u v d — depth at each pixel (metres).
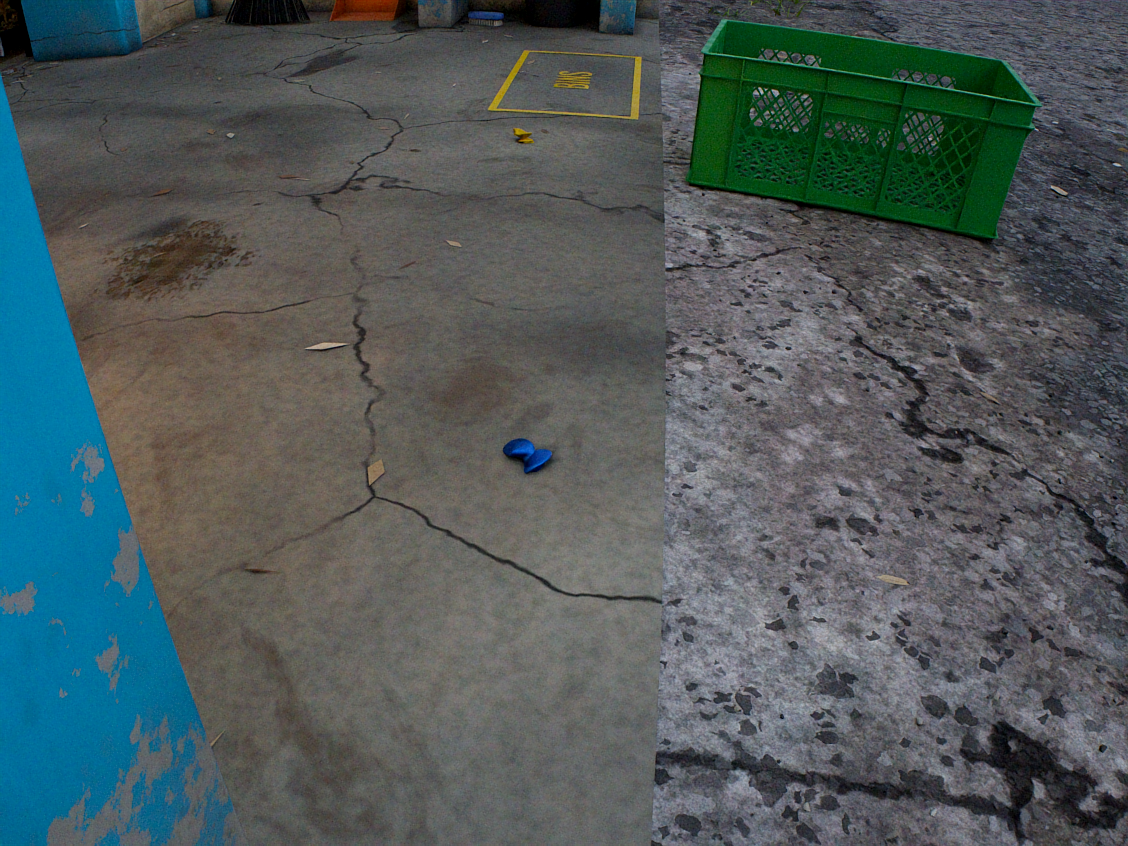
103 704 0.316
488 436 0.977
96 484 0.294
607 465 0.933
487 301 1.223
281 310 1.221
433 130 1.859
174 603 0.796
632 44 2.575
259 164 1.722
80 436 0.281
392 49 2.548
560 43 2.580
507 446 0.956
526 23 2.852
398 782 0.650
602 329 1.155
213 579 0.818
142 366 1.119
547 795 0.637
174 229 1.476
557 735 0.677
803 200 1.508
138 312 1.238
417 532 0.860
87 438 0.285
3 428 0.240
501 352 1.114
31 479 0.257
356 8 3.111
